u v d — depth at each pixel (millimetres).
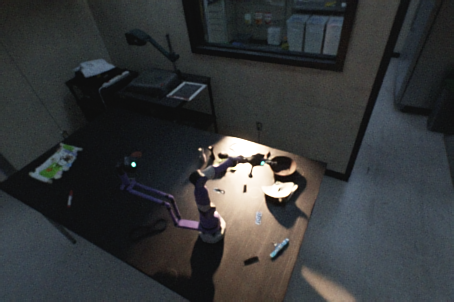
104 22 2862
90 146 2049
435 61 2954
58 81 2738
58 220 1536
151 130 2144
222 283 1193
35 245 2434
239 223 1421
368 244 2180
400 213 2373
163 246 1355
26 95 2506
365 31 1763
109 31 2916
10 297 2096
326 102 2237
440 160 2813
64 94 2829
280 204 1492
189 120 2601
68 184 1753
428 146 2986
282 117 2562
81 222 1512
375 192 2568
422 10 3315
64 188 1728
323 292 1935
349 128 2295
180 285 1202
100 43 3051
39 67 2544
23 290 2129
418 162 2816
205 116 2904
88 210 1573
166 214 1505
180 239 1378
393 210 2402
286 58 2138
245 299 1135
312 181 1600
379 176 2715
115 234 1433
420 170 2731
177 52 2653
